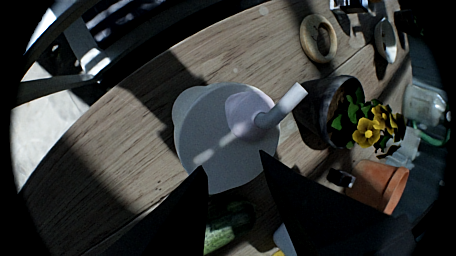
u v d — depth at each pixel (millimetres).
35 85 195
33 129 654
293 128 275
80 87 743
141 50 827
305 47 235
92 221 192
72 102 743
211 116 121
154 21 627
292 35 230
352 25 272
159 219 67
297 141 286
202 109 118
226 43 201
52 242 167
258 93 119
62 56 646
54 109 700
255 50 217
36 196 148
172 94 196
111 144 183
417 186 374
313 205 51
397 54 382
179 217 75
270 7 206
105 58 594
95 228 196
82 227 187
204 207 100
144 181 209
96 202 190
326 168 340
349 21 266
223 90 119
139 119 189
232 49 206
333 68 277
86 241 194
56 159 156
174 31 861
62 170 162
